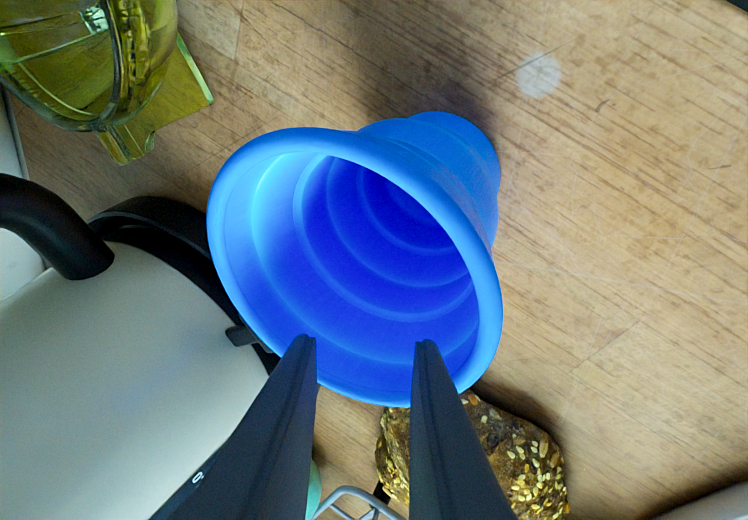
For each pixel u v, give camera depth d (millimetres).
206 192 227
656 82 120
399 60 148
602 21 118
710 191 129
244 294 127
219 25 171
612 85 125
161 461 186
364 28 147
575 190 146
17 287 374
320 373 129
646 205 139
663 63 118
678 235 139
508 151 149
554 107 135
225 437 215
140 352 190
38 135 267
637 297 156
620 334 167
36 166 287
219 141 204
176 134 214
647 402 178
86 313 191
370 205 164
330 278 146
